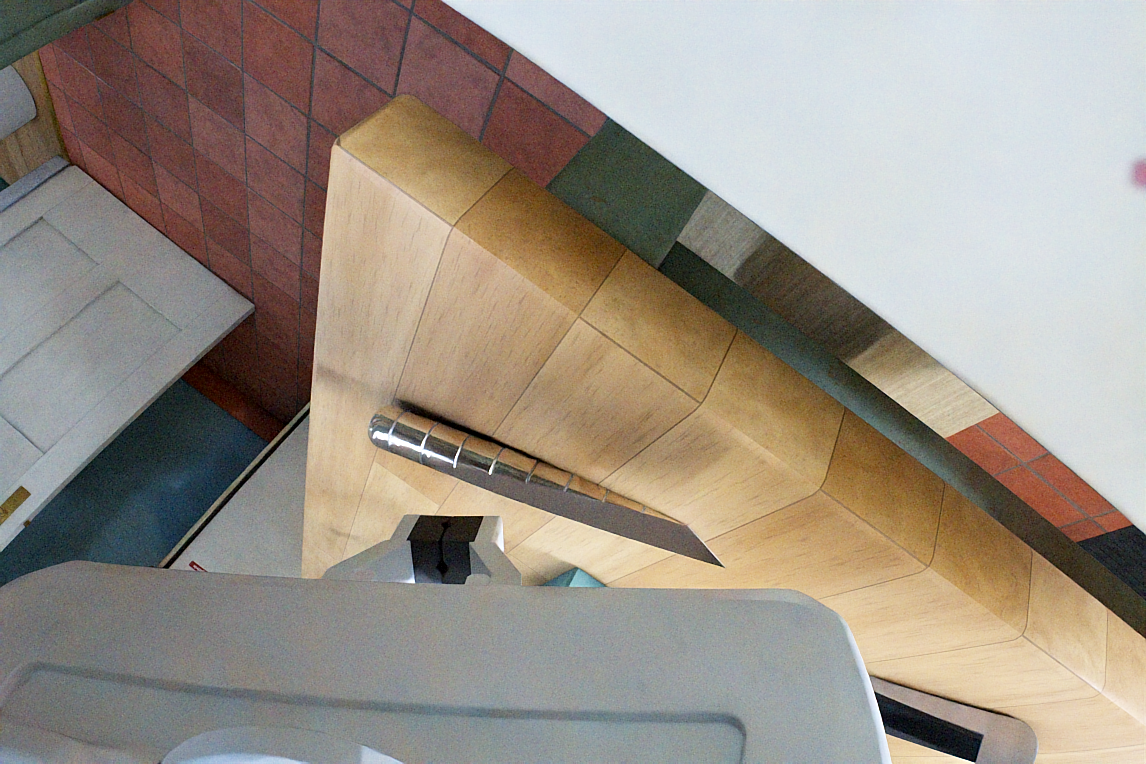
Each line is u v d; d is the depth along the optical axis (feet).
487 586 0.484
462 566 0.602
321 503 1.416
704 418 0.585
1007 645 0.614
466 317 0.647
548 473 0.768
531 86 3.703
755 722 0.355
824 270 0.499
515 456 0.783
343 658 0.406
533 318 0.598
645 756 0.344
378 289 0.687
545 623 0.440
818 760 0.325
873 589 0.653
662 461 0.666
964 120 0.375
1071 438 0.492
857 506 0.588
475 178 0.597
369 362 0.818
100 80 5.741
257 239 6.399
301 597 0.465
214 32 4.571
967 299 0.456
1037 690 0.646
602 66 0.463
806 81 0.405
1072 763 0.728
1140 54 0.303
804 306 3.004
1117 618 0.663
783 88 0.415
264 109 4.935
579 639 0.425
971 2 0.330
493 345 0.660
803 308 3.015
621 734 0.359
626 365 0.583
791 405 0.615
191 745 0.296
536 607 0.456
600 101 0.485
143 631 0.420
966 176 0.398
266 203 5.857
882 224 0.449
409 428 0.801
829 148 0.429
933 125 0.386
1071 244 0.392
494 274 0.579
